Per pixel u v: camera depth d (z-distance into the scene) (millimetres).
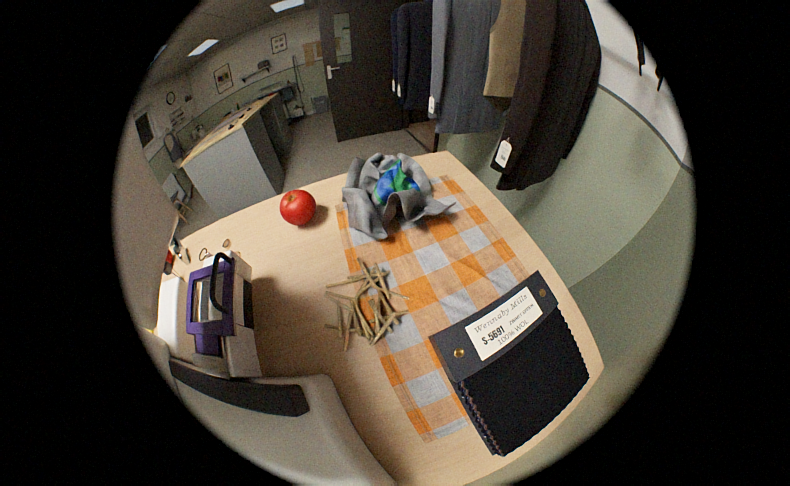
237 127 892
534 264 232
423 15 575
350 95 1918
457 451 62
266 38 1678
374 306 181
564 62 215
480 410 87
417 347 169
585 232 598
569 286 715
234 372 65
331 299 199
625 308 135
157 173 780
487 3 322
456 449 65
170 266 54
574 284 674
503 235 272
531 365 110
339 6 971
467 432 84
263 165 1289
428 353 164
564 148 524
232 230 270
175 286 108
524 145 391
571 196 652
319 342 166
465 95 675
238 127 897
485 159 1220
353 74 1724
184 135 1432
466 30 434
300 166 1988
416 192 265
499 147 456
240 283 153
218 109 2118
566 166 637
